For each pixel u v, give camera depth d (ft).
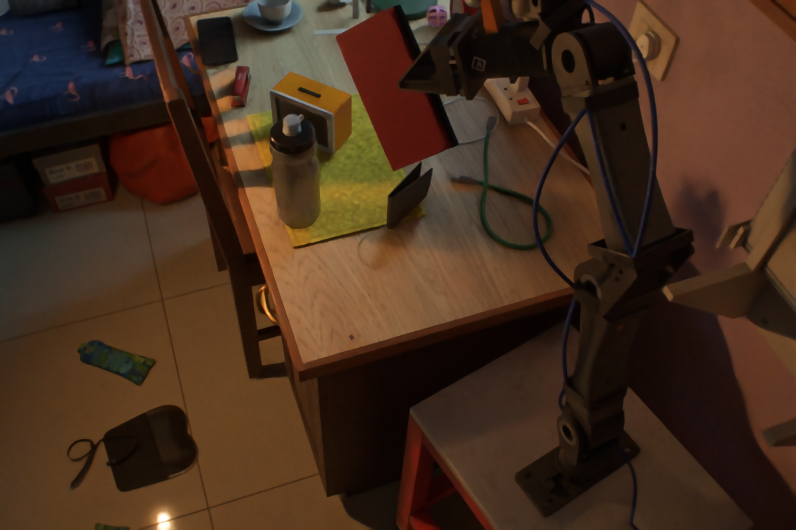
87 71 6.004
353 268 3.950
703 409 4.397
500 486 3.523
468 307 3.821
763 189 3.492
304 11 5.403
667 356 4.631
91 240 6.869
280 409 5.879
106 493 5.395
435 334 3.731
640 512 3.462
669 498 3.509
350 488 5.248
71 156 6.626
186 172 6.905
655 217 2.497
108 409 5.816
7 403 5.807
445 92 2.884
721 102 3.615
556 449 3.614
